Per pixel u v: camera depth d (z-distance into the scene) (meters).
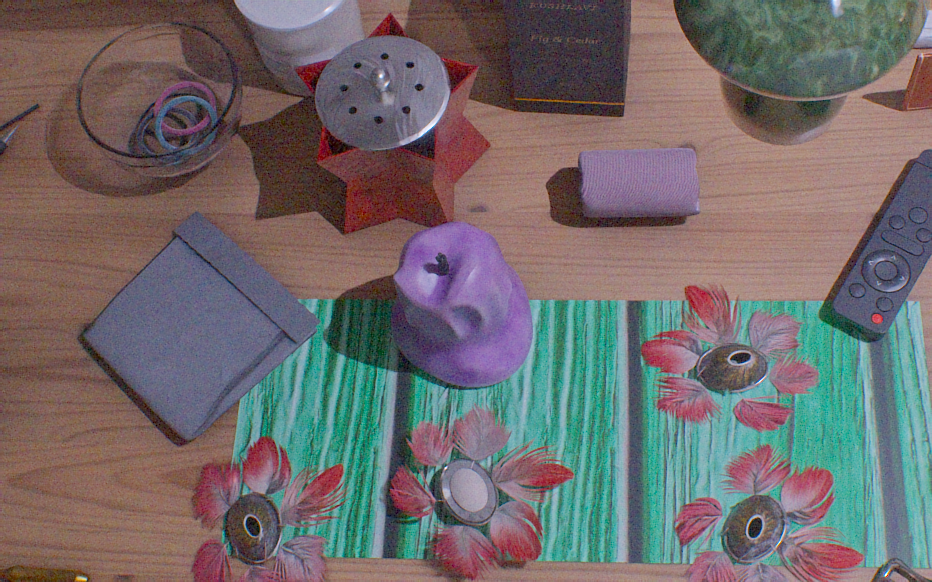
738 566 0.881
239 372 0.954
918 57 0.967
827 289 0.965
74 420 0.959
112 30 1.113
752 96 0.981
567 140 1.036
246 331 0.970
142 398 0.949
